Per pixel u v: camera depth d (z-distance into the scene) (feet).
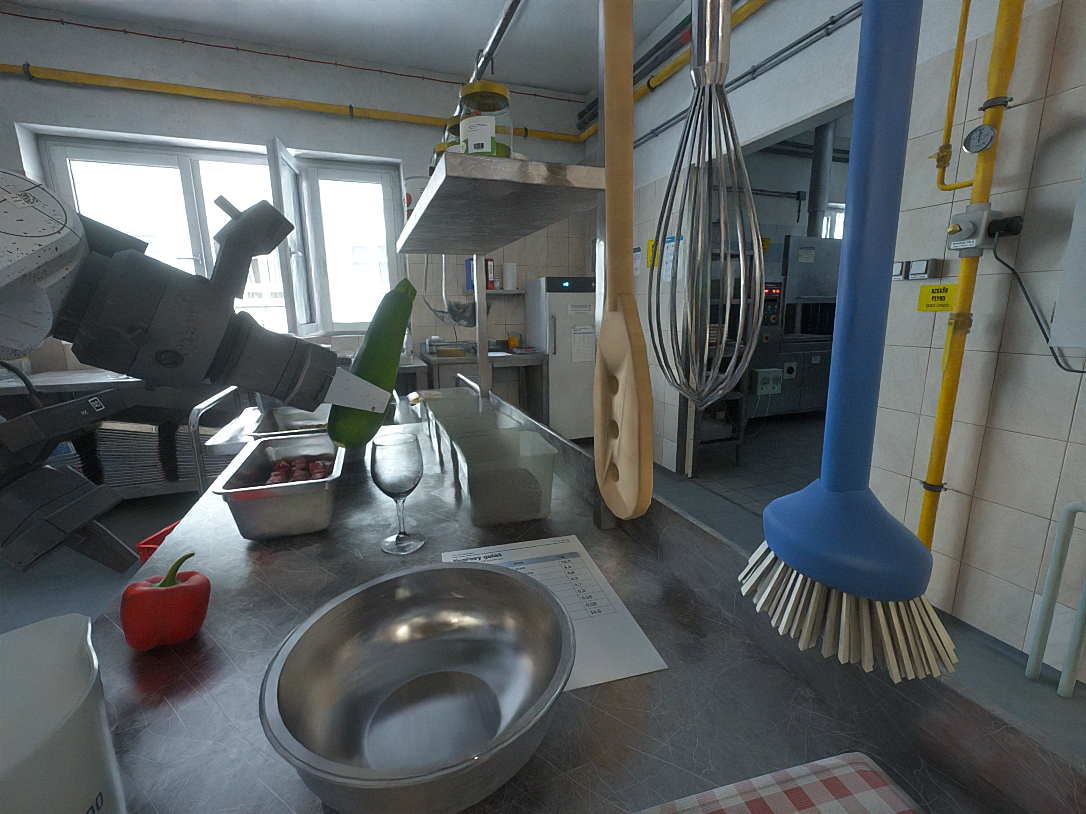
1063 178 4.756
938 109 5.708
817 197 16.079
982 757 1.050
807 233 16.564
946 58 5.592
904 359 6.297
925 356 6.059
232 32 10.628
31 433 1.366
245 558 2.287
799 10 7.327
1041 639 5.033
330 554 2.315
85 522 1.587
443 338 13.798
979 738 1.052
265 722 1.043
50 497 1.548
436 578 1.655
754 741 1.295
